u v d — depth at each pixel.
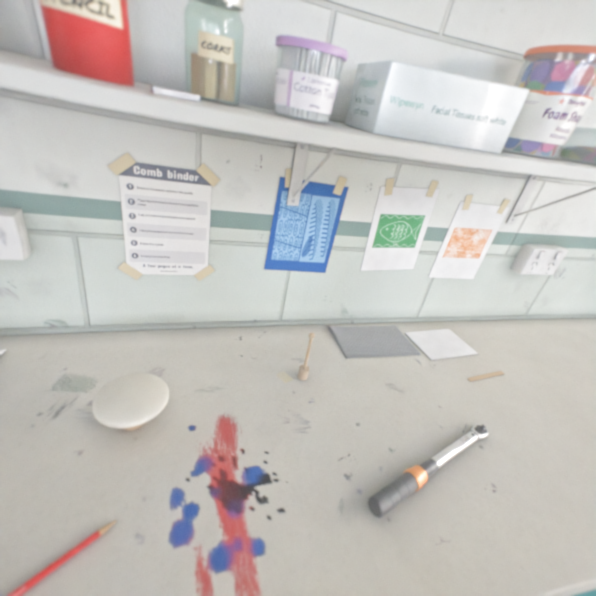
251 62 0.561
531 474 0.603
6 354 0.632
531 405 0.756
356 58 0.601
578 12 0.675
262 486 0.498
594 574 0.491
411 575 0.441
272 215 0.698
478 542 0.491
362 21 0.578
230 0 0.417
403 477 0.518
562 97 0.580
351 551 0.450
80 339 0.691
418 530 0.487
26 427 0.521
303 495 0.497
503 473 0.593
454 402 0.718
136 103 0.347
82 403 0.568
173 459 0.511
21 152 0.540
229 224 0.682
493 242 0.909
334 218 0.740
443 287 0.942
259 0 0.528
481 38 0.645
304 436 0.581
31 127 0.529
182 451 0.523
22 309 0.657
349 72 0.608
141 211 0.624
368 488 0.524
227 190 0.648
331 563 0.435
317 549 0.444
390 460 0.572
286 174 0.663
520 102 0.526
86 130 0.547
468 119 0.520
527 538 0.510
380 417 0.646
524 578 0.467
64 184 0.574
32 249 0.610
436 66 0.646
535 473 0.607
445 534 0.490
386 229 0.792
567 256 1.016
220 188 0.643
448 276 0.924
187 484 0.484
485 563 0.471
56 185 0.572
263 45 0.555
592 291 1.133
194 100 0.410
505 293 1.025
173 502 0.462
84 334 0.705
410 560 0.455
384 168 0.716
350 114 0.572
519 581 0.462
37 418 0.536
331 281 0.825
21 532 0.417
